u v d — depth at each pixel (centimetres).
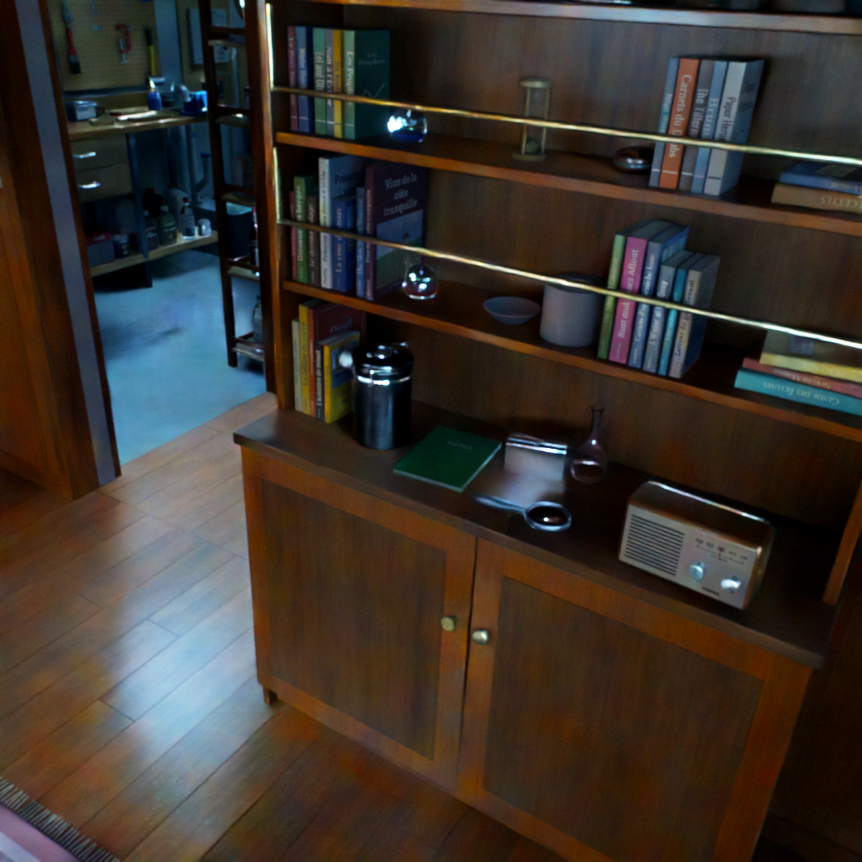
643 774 153.4
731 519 132.4
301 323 176.7
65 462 287.6
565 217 158.2
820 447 149.3
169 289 492.4
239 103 575.8
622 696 149.0
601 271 158.4
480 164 139.7
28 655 228.9
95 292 482.4
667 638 139.4
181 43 520.0
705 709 140.5
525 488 162.4
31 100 241.8
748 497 160.2
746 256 143.6
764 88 132.6
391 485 161.4
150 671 225.3
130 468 315.6
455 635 166.3
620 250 134.7
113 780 195.1
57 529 279.9
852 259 135.2
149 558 268.1
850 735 169.3
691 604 133.8
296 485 174.6
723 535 129.0
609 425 170.1
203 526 284.6
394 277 169.2
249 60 313.6
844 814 177.1
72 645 232.9
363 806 191.5
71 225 264.1
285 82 158.3
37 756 200.2
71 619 242.0
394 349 171.4
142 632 238.3
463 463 167.5
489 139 160.3
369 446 172.9
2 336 280.4
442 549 159.2
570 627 149.3
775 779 138.8
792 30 109.3
